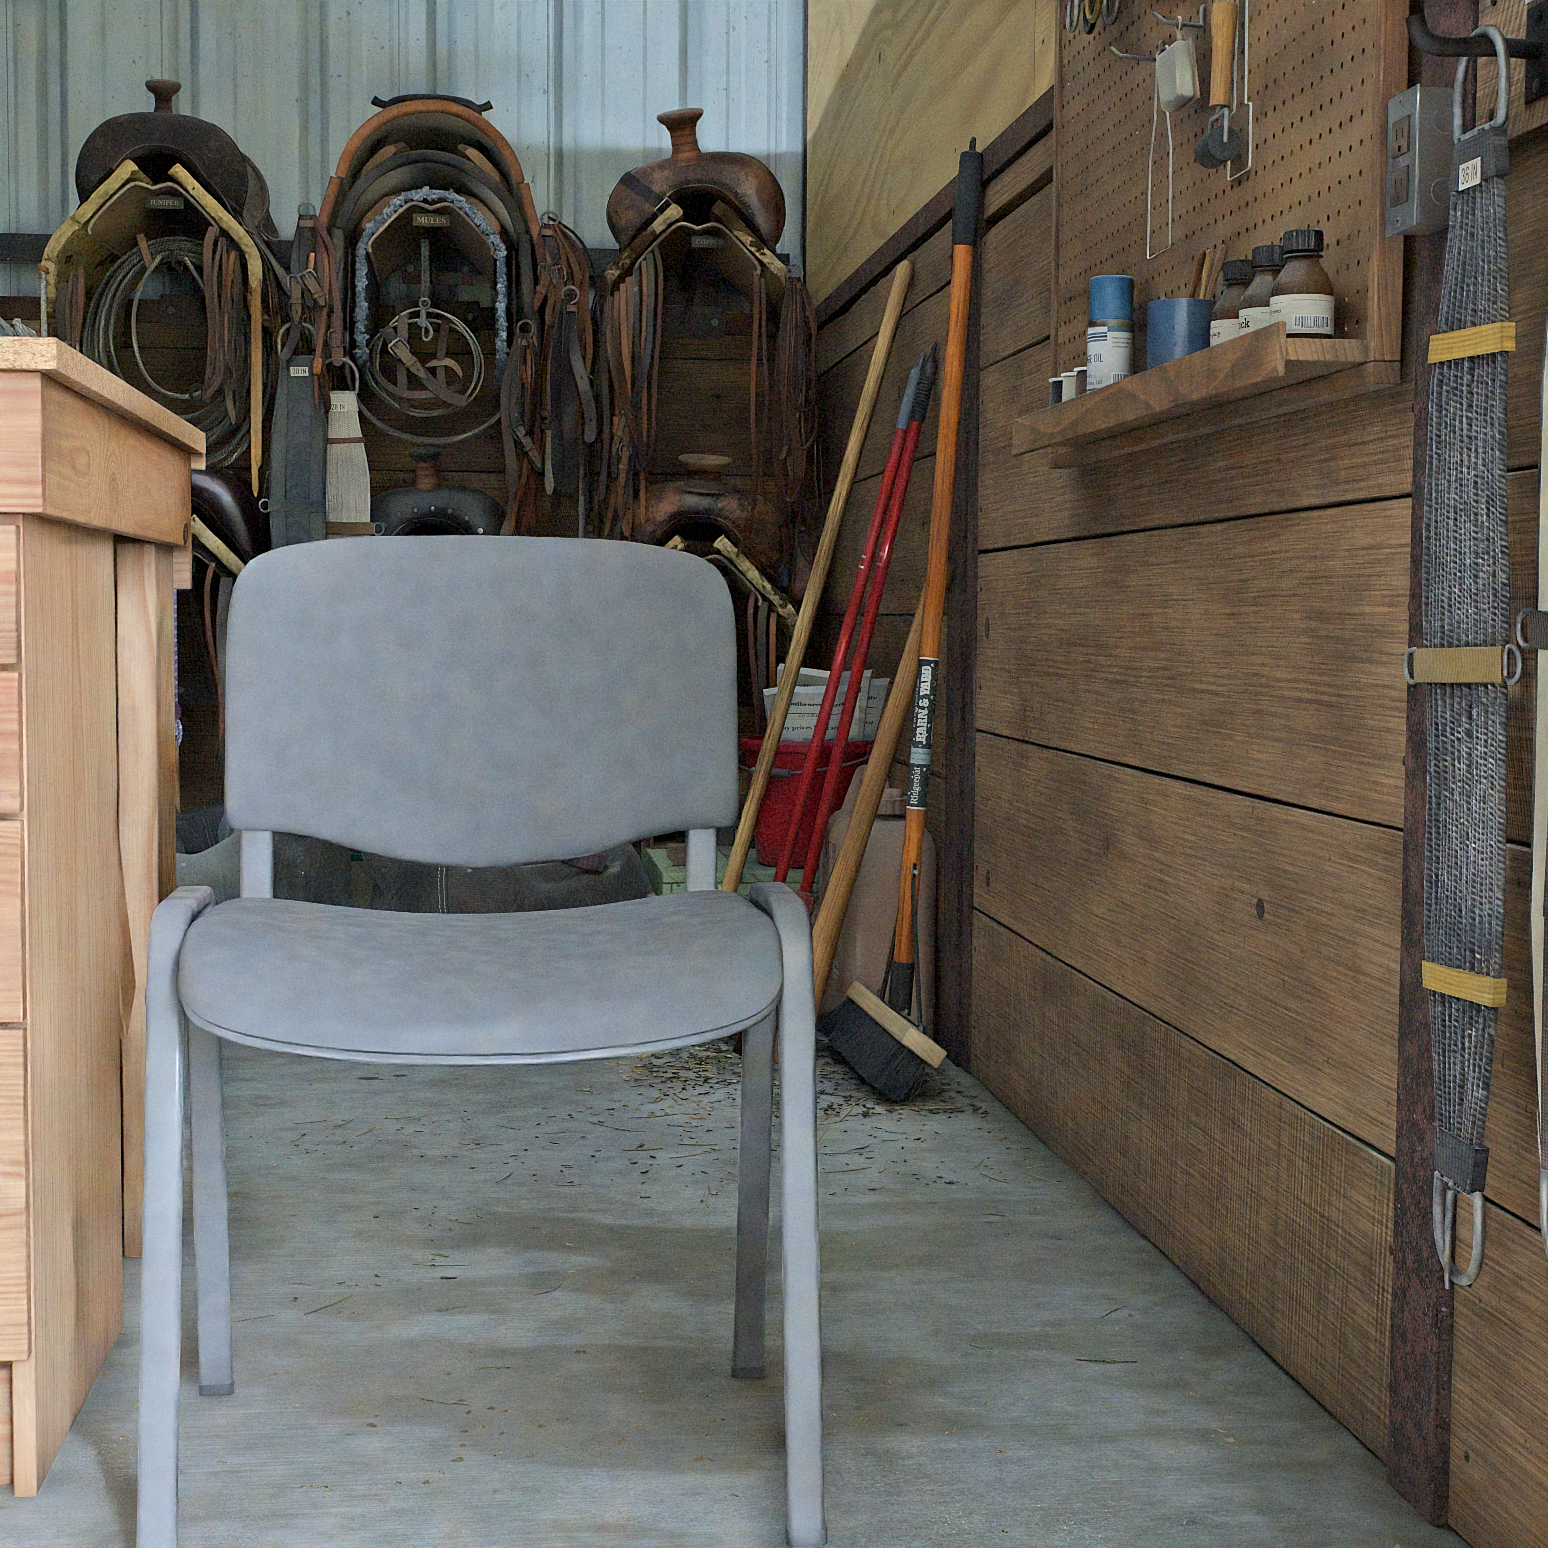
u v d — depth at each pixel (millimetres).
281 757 2192
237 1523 1905
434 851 2222
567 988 1818
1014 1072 3488
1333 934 2171
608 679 2249
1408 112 1871
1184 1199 2646
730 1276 2630
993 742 3635
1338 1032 2159
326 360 4912
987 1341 2400
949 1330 2436
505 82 5713
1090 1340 2406
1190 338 2369
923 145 4209
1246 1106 2426
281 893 4520
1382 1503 1967
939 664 4069
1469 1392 1873
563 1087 3679
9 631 1891
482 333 5684
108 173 4902
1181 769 2653
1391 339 1968
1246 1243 2426
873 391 4276
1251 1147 2409
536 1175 3099
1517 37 1735
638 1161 3182
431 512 5033
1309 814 2235
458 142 5290
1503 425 1656
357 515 4944
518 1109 3512
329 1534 1884
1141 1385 2266
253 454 4919
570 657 2251
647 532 5099
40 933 1978
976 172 3674
